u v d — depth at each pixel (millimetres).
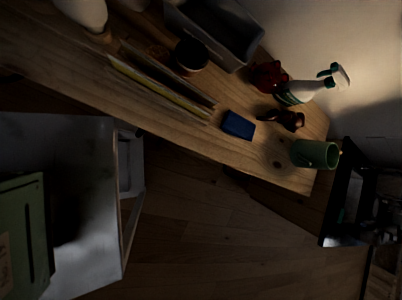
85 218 285
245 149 479
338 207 805
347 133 903
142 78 252
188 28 313
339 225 831
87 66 255
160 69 266
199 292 1114
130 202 882
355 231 982
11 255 151
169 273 993
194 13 379
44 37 220
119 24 284
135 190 798
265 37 491
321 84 423
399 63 404
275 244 1649
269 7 395
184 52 279
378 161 1100
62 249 260
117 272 311
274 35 473
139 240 898
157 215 972
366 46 398
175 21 305
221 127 428
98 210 299
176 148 1068
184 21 297
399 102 532
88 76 256
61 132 268
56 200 259
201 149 393
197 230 1135
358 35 380
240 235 1376
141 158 835
